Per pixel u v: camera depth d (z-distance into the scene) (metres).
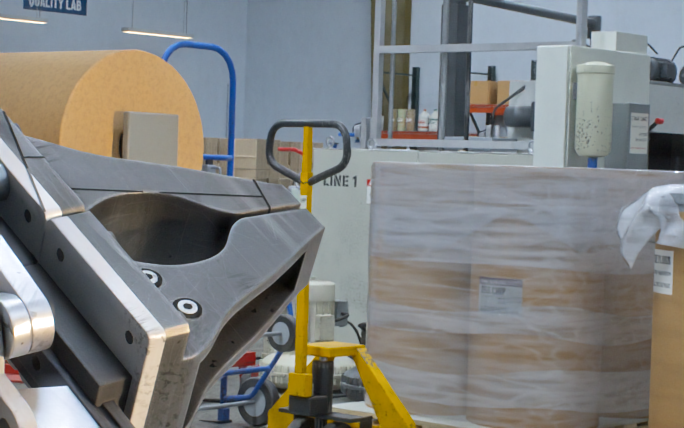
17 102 1.544
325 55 25.733
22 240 0.397
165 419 0.381
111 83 1.536
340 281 9.548
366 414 6.815
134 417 0.374
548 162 8.634
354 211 9.481
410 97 24.696
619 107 8.777
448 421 6.636
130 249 0.430
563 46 8.575
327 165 9.606
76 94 1.507
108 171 0.423
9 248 0.374
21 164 0.398
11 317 0.360
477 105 22.710
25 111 1.532
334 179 9.573
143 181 0.425
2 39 23.337
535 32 23.306
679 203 6.047
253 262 0.411
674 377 6.067
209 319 0.387
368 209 9.416
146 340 0.363
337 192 9.560
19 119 1.534
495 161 8.868
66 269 0.383
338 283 9.558
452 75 9.901
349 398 7.935
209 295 0.394
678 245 6.057
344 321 8.460
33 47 23.730
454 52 9.891
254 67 26.674
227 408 7.249
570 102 8.590
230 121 7.203
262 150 12.415
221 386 7.242
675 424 6.063
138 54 1.557
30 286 0.367
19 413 0.357
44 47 23.871
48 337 0.365
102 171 0.423
